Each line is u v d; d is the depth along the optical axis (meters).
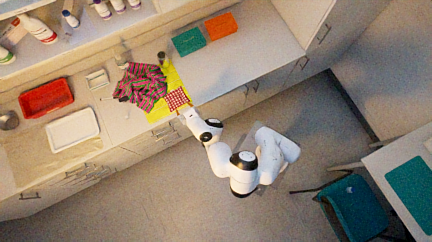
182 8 1.594
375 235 1.814
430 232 1.550
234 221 2.246
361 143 2.435
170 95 1.591
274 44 1.701
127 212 2.264
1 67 1.049
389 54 1.831
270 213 2.264
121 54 1.679
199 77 1.636
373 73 2.050
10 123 1.549
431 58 1.576
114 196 2.300
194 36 1.642
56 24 1.105
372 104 2.225
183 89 1.611
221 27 1.660
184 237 2.210
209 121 1.314
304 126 2.478
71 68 1.579
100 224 2.237
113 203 2.284
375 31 1.851
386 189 1.617
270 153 1.121
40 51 1.070
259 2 1.791
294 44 1.702
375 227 1.812
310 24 1.498
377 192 2.315
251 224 2.240
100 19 1.113
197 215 2.259
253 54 1.681
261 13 1.766
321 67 2.316
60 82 1.581
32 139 1.525
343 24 1.573
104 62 1.663
